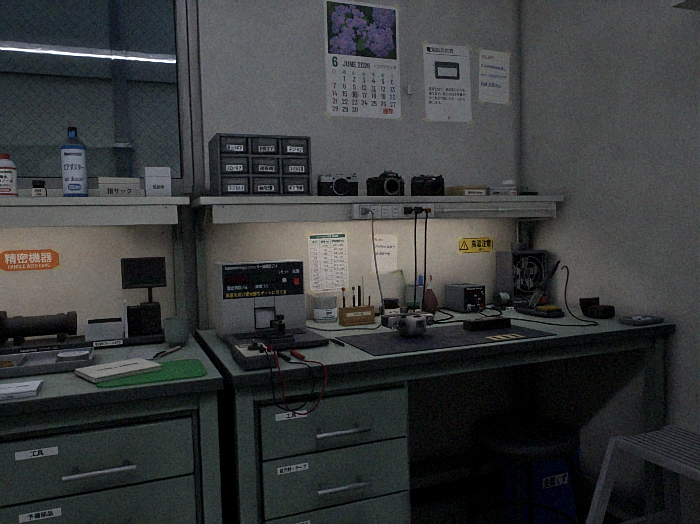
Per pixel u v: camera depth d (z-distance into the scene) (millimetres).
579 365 2132
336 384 1367
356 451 1388
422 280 2141
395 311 1883
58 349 1543
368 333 1707
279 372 1273
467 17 2264
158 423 1216
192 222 1906
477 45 2286
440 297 2203
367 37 2109
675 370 1758
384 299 1895
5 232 1658
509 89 2351
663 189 1767
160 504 1223
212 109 1916
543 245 2284
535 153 2303
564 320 1841
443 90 2236
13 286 1671
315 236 2006
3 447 1111
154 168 1648
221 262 1715
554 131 2197
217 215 1669
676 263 1737
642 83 1820
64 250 1717
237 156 1711
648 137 1809
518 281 2192
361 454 1394
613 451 1556
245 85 1953
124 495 1196
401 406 1429
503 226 2298
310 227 1999
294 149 1774
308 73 2033
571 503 2045
